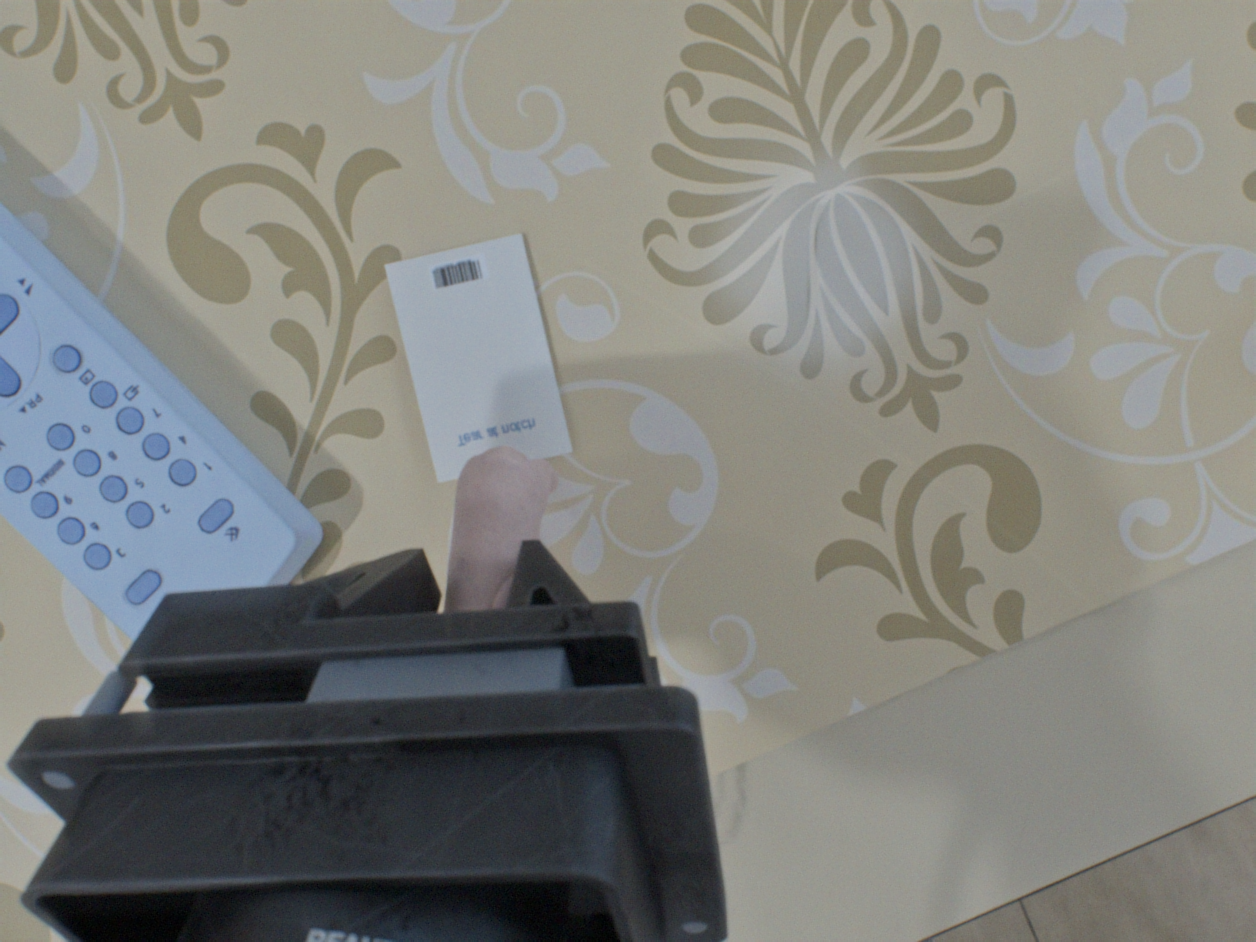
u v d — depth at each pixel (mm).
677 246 240
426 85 236
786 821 251
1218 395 245
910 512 245
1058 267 242
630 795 122
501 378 238
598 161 238
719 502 244
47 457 218
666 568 245
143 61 235
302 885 109
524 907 120
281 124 236
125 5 234
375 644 133
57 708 244
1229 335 244
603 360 241
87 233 237
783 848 252
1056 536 247
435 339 237
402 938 106
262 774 121
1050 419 245
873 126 239
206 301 239
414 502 243
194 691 144
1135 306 243
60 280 220
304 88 236
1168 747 252
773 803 251
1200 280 243
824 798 251
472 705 121
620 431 243
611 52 237
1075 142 240
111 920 128
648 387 242
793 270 241
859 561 246
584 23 236
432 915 110
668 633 246
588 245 239
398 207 238
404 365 241
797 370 242
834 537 245
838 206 240
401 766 119
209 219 237
